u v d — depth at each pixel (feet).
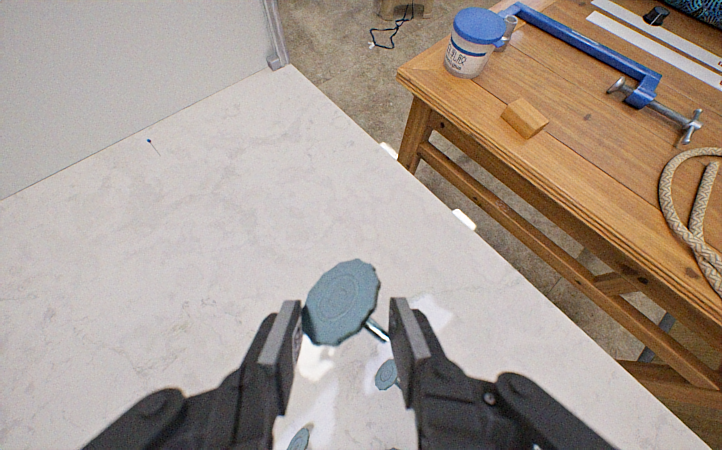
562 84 1.409
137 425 0.182
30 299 1.048
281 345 0.265
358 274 0.331
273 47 1.527
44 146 1.165
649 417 0.994
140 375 0.968
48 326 1.015
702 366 1.359
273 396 0.239
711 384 1.335
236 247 1.168
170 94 1.354
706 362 2.689
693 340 2.967
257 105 1.486
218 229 1.196
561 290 3.597
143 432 0.178
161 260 1.131
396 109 4.710
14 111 1.027
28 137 1.108
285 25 5.448
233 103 1.483
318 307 0.333
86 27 0.996
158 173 1.291
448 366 0.231
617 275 1.361
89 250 1.133
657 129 1.316
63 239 1.145
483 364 1.036
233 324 1.048
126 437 0.175
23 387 0.937
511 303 1.132
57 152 1.211
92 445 0.170
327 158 1.372
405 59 5.225
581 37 1.491
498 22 1.231
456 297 1.130
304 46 5.230
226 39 1.346
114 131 1.305
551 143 1.248
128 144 1.347
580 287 1.568
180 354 1.000
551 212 1.382
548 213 1.400
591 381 1.031
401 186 1.328
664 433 0.977
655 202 1.150
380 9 5.662
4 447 0.873
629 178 1.192
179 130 1.395
